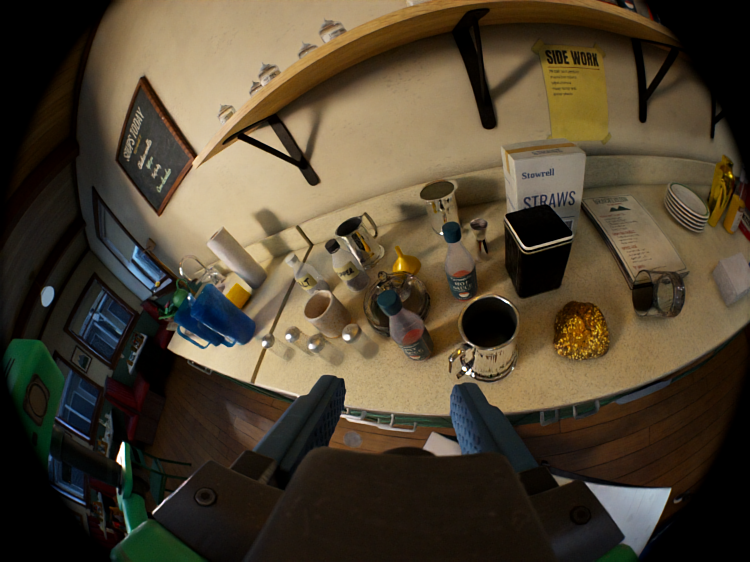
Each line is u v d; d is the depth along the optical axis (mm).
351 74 412
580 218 408
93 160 526
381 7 259
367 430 1141
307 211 795
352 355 465
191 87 396
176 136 520
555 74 279
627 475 309
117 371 2047
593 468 468
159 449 1592
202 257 1173
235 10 219
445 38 303
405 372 392
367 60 379
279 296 738
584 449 562
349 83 433
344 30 216
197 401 1903
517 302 377
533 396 265
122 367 2174
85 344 1520
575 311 283
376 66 390
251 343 642
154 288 2053
